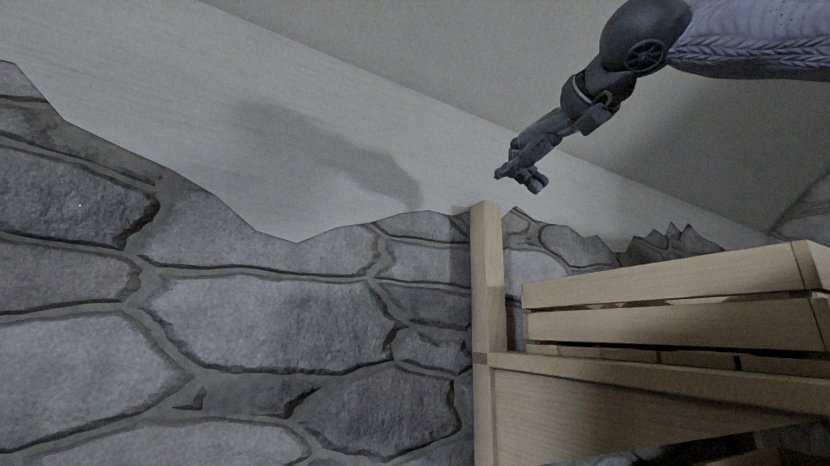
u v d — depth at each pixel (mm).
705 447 753
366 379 436
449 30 570
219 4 464
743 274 286
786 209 1231
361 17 522
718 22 275
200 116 419
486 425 461
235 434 357
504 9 580
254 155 439
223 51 454
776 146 1011
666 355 326
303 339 412
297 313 416
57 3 378
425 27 557
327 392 410
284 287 417
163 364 343
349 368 429
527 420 415
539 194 699
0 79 340
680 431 281
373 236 493
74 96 364
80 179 349
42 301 314
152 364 339
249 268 403
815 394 217
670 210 962
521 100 679
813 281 251
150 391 333
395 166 542
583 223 747
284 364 395
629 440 313
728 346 287
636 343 352
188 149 403
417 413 457
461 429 482
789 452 720
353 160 508
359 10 516
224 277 388
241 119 442
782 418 234
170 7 436
